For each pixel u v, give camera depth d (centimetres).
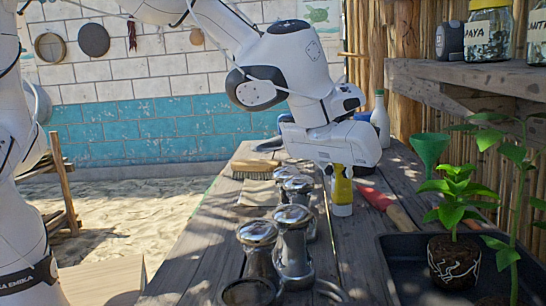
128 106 397.3
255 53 62.7
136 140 405.7
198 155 404.9
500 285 53.9
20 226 62.4
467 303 50.8
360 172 105.1
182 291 59.1
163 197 347.1
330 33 363.6
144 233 274.6
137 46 381.1
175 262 67.9
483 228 71.3
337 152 71.3
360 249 67.4
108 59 387.2
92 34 379.4
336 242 70.6
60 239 275.5
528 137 56.9
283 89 62.2
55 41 386.5
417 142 87.6
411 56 136.4
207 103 389.9
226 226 81.1
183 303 56.1
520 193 36.2
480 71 42.9
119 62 386.5
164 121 398.2
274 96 63.6
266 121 389.7
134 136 404.7
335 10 358.0
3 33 57.7
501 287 53.5
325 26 362.4
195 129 397.6
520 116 58.6
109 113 400.7
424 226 74.0
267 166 108.1
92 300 77.3
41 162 261.1
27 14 382.0
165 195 352.2
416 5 133.0
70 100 400.5
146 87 390.7
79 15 378.2
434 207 78.4
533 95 33.3
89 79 393.4
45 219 272.2
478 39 52.1
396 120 202.1
